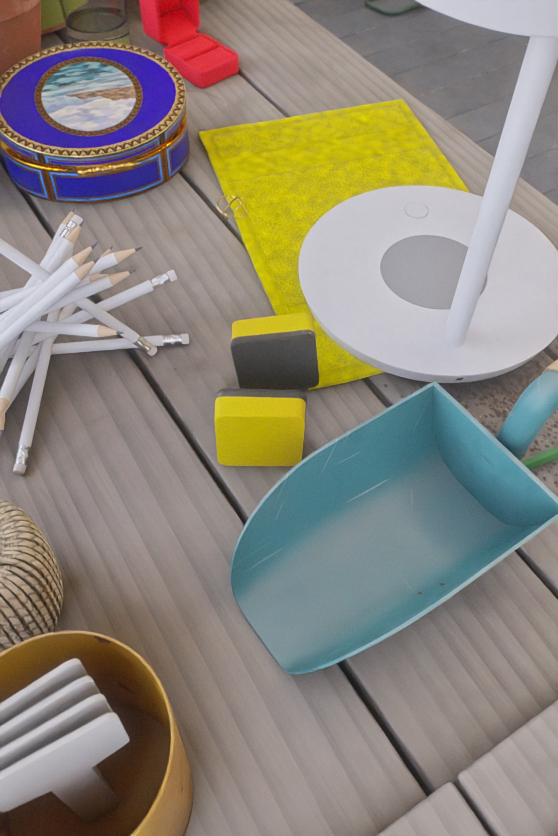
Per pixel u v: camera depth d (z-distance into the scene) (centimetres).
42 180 58.2
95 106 57.6
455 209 56.5
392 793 34.7
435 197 57.3
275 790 34.7
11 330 42.9
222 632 39.1
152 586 40.5
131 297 48.1
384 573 41.0
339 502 42.0
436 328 49.4
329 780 34.9
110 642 28.7
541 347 48.5
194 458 45.5
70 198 59.1
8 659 28.6
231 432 42.3
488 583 40.9
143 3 69.1
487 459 41.0
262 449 43.7
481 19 30.5
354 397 48.4
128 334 48.4
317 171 62.0
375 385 49.3
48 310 45.3
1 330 43.3
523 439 40.0
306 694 37.3
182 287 54.1
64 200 59.3
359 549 41.8
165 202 59.8
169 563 41.3
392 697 37.2
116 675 32.3
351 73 71.9
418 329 49.3
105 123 57.1
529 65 33.5
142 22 77.2
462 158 64.1
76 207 59.3
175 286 54.2
